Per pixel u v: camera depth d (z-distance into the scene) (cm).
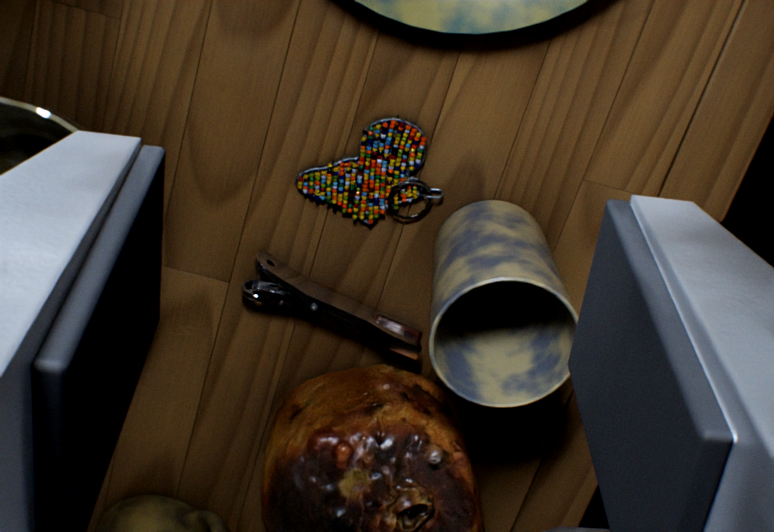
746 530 6.1
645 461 7.4
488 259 54.7
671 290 7.9
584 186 61.3
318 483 60.6
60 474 6.6
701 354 7.1
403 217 61.5
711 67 58.1
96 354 7.1
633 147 60.2
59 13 57.1
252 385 67.7
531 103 59.1
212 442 69.7
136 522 68.9
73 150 8.6
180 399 68.2
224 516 72.5
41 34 57.6
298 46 57.8
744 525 6.2
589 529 50.3
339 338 66.1
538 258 55.7
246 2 56.7
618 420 8.1
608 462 8.3
